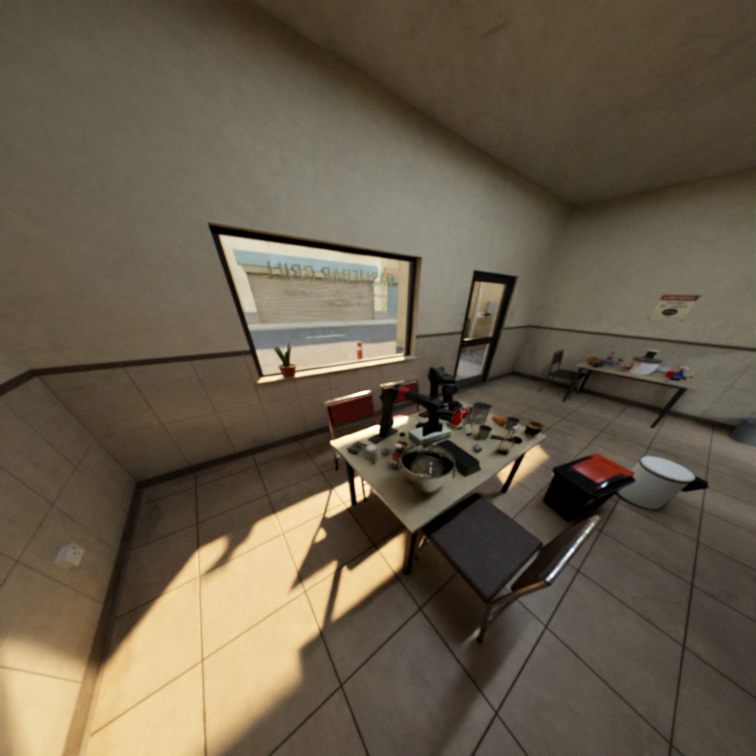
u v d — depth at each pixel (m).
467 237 2.415
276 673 0.912
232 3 1.037
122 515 1.396
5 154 0.906
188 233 1.278
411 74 1.381
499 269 2.950
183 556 1.303
